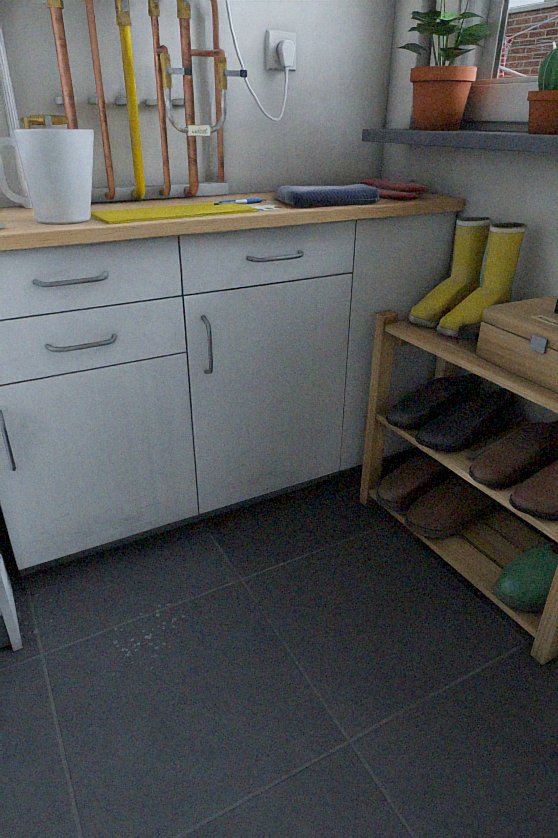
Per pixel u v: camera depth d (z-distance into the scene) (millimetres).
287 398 1433
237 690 1099
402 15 1475
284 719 1047
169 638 1207
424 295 1510
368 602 1300
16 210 1205
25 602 1294
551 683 1116
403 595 1319
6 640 1182
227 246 1189
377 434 1515
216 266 1196
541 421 1370
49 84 1201
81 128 1262
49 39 1170
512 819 900
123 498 1323
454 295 1333
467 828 888
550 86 1090
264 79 1406
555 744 1008
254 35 1354
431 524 1383
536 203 1256
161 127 1266
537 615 1191
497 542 1394
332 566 1403
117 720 1043
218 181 1456
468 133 1212
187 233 1117
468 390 1443
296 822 894
